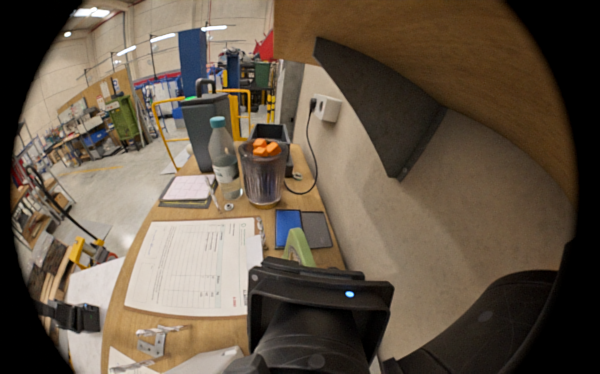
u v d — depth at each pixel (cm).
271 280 7.6
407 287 13.1
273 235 29.8
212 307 16.3
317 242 29.8
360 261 24.6
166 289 15.7
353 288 6.8
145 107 192.4
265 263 9.8
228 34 541.6
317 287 7.2
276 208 35.9
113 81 98.7
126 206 106.2
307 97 63.2
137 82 310.2
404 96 8.7
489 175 5.3
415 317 10.3
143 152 200.6
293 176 45.9
